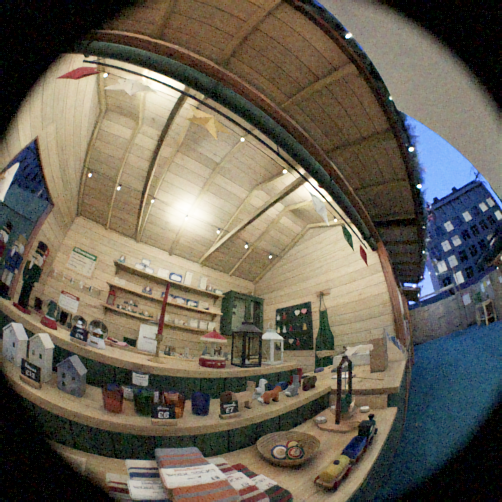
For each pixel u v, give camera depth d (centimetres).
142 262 189.5
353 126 84.1
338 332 169.7
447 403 50.4
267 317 269.7
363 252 121.0
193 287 221.3
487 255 143.0
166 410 24.0
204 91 49.3
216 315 235.1
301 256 260.1
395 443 38.6
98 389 22.6
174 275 213.1
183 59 36.3
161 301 191.3
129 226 190.0
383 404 37.9
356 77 48.0
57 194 81.5
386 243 220.1
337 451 20.7
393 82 16.2
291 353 206.6
